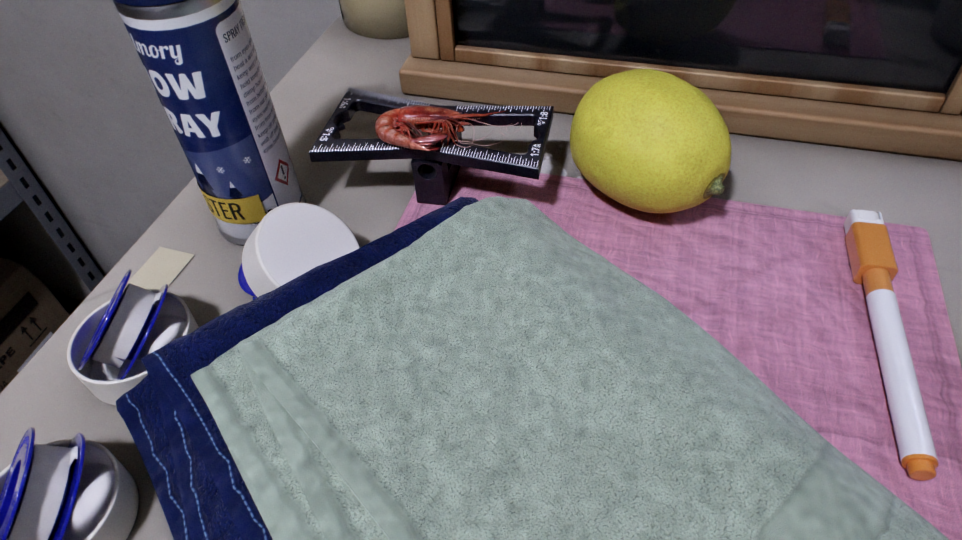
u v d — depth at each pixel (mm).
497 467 236
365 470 238
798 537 212
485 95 456
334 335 276
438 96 468
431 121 365
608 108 341
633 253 355
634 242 361
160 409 278
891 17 385
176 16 278
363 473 237
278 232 318
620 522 220
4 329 1169
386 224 383
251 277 315
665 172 326
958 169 389
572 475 232
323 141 372
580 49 455
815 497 219
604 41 446
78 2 806
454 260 299
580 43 452
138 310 295
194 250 377
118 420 302
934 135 386
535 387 257
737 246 355
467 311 284
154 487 270
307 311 277
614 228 369
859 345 307
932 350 303
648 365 258
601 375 257
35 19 848
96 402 310
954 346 304
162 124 923
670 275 343
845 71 414
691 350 270
